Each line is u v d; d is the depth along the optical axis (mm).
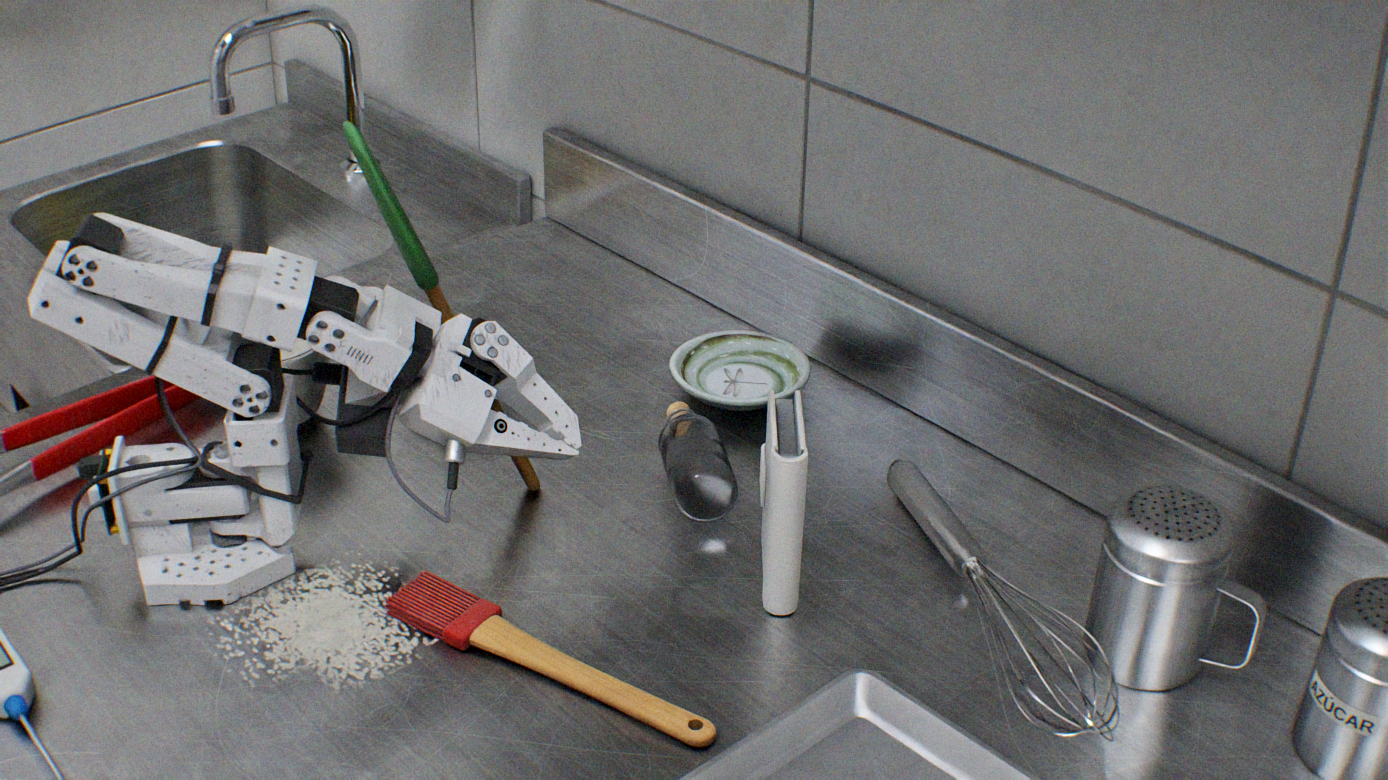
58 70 1504
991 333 1022
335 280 863
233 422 856
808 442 1048
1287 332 846
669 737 811
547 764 792
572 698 835
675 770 790
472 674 850
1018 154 951
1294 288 833
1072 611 899
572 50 1257
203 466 881
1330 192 794
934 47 971
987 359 1007
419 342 860
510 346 878
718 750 803
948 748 789
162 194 1542
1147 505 819
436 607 884
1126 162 891
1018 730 815
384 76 1499
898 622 891
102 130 1566
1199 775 783
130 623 878
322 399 1087
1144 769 788
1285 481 871
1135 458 940
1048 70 910
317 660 856
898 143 1024
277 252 851
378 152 1526
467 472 1014
